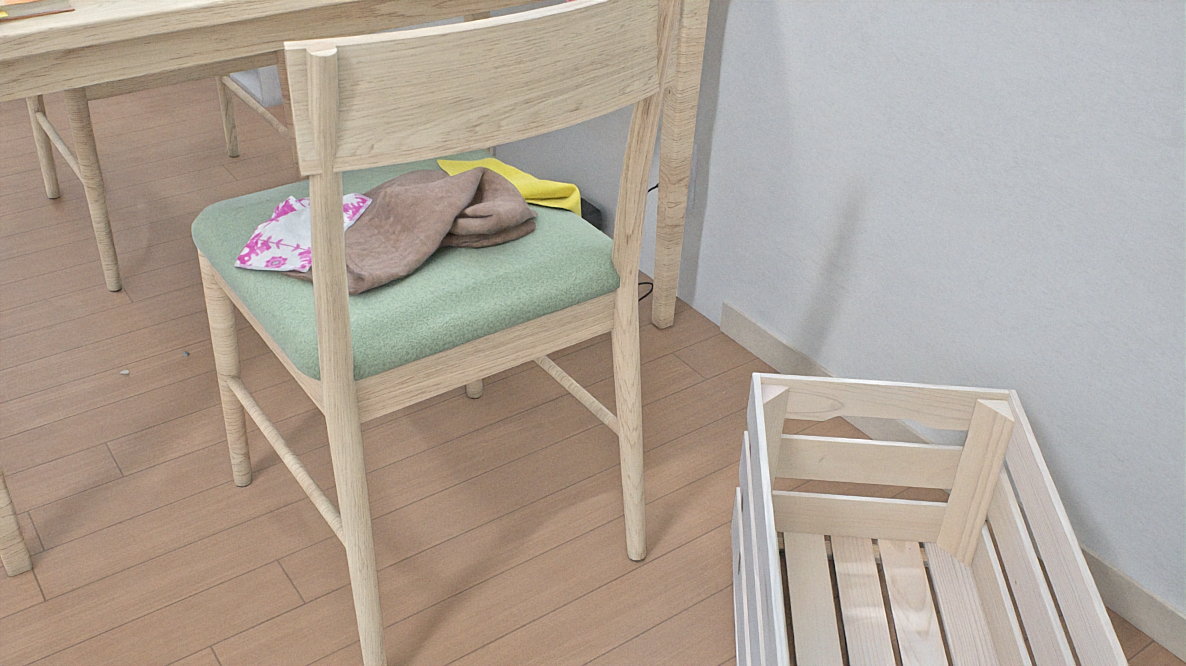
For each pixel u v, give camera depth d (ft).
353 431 3.738
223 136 8.422
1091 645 3.555
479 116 3.242
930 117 4.766
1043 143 4.356
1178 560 4.421
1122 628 4.651
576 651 4.471
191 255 6.954
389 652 4.440
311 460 5.385
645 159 3.885
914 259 5.081
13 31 3.591
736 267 6.165
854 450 4.698
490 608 4.645
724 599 4.722
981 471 4.600
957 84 4.602
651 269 6.857
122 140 8.313
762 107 5.605
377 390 3.778
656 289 6.310
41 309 6.405
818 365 5.823
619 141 6.726
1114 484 4.561
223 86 7.747
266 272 4.030
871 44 4.910
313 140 3.075
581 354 6.185
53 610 4.570
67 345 6.118
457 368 3.944
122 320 6.335
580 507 5.165
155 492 5.168
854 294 5.468
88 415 5.621
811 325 5.797
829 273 5.569
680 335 6.369
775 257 5.869
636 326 4.322
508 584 4.758
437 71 3.106
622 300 4.238
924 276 5.063
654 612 4.652
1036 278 4.571
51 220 7.273
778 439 4.666
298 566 4.810
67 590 4.661
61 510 5.053
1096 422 4.542
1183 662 4.512
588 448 5.518
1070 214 4.352
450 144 3.242
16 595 4.630
